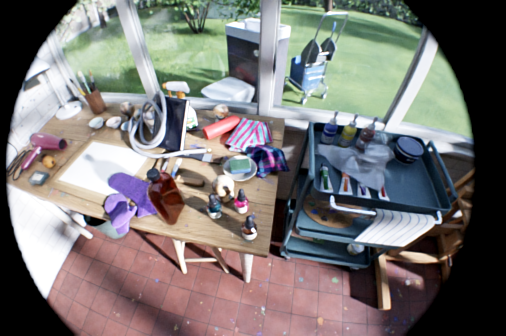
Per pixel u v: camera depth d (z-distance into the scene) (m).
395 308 1.065
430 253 1.256
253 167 0.759
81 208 0.678
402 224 0.582
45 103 1.052
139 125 0.973
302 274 1.244
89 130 0.970
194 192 0.716
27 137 0.973
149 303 1.151
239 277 1.248
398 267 1.224
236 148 0.828
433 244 1.295
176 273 1.269
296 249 1.186
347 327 1.034
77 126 1.000
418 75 0.728
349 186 0.686
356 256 1.139
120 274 1.259
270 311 1.118
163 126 0.785
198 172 0.771
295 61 2.476
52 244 1.206
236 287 1.210
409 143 0.753
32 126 0.994
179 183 0.740
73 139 0.932
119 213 0.624
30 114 0.966
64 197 0.710
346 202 0.655
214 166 0.788
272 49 0.807
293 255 1.136
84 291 1.177
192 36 4.300
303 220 0.963
